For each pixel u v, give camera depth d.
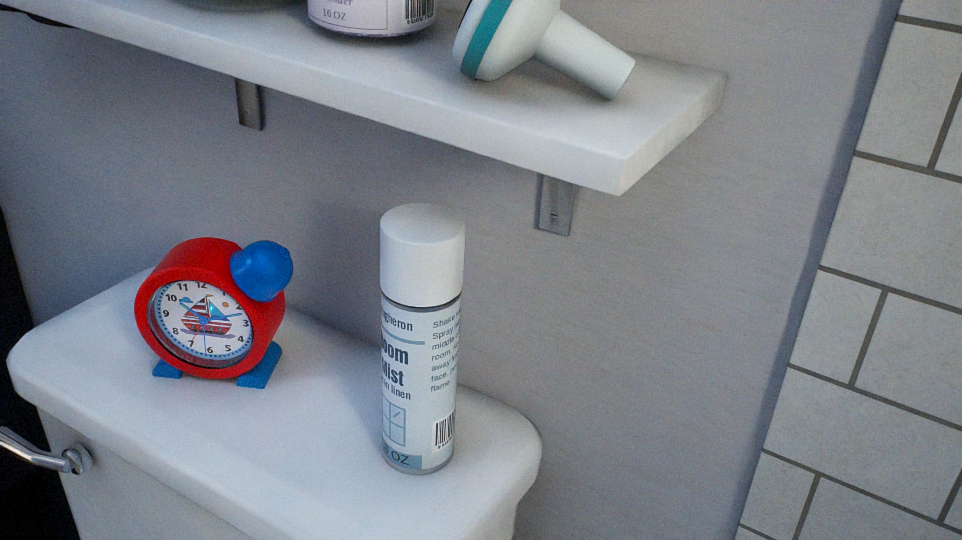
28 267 1.111
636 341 0.645
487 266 0.692
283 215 0.799
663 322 0.625
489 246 0.682
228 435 0.680
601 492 0.734
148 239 0.936
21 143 0.989
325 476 0.649
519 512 0.803
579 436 0.719
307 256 0.806
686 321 0.614
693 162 0.558
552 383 0.709
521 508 0.799
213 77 0.768
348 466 0.658
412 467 0.651
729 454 0.645
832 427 0.578
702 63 0.527
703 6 0.512
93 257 1.014
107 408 0.702
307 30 0.545
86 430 0.716
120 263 0.988
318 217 0.774
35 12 0.609
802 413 0.586
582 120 0.446
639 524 0.726
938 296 0.504
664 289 0.612
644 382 0.658
